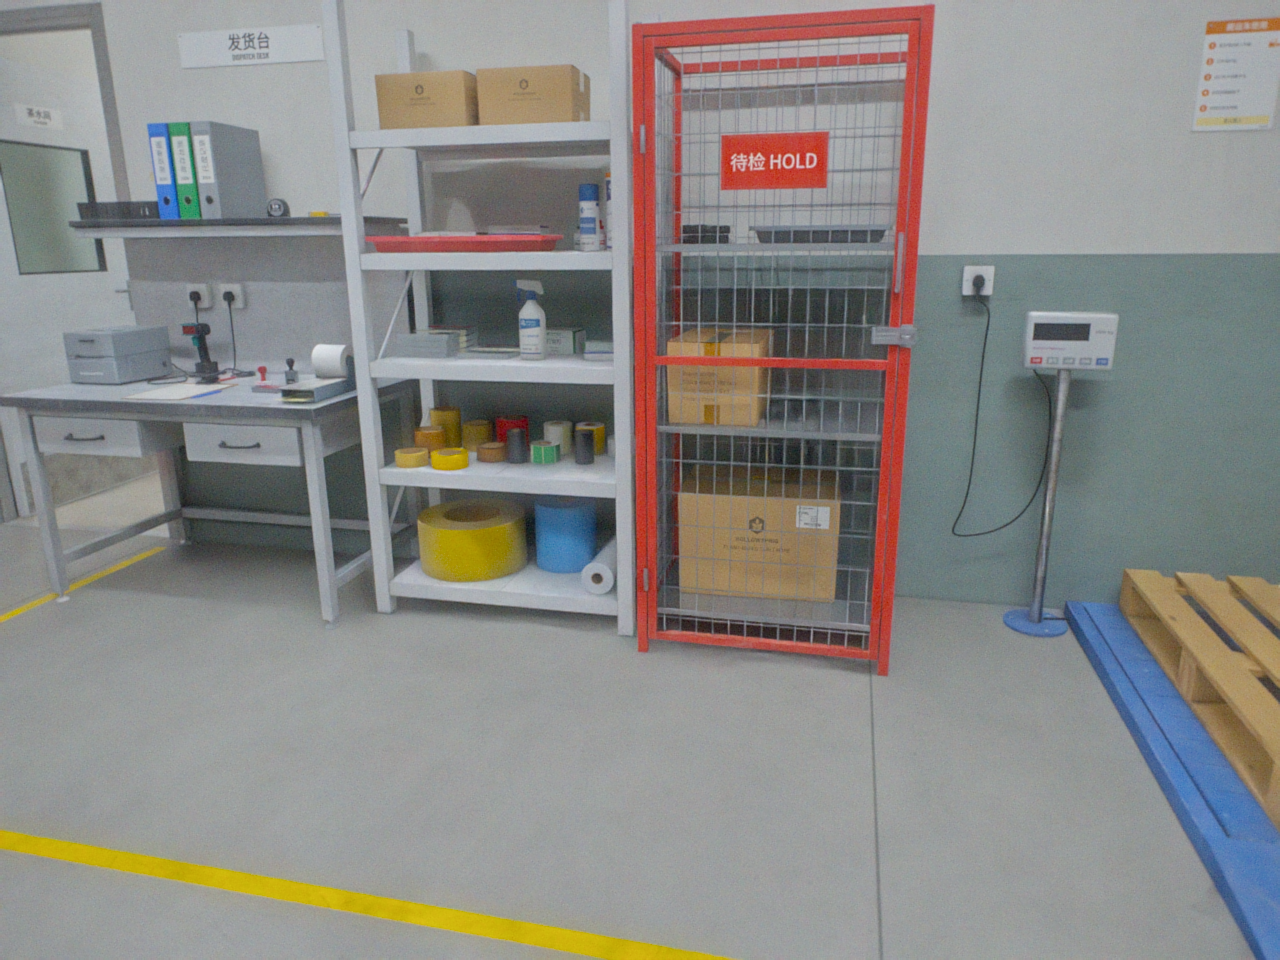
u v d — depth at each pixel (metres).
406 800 2.027
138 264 3.446
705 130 2.909
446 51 3.039
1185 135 2.603
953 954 1.578
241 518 3.657
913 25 2.141
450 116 2.712
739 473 2.987
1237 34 2.509
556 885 1.755
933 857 1.826
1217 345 2.722
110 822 1.958
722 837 1.892
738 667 2.645
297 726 2.342
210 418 2.826
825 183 2.283
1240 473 2.798
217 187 3.028
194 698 2.491
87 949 1.605
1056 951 1.582
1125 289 2.741
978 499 3.007
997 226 2.780
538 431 3.317
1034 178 2.723
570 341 2.964
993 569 3.055
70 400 2.896
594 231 2.776
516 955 1.584
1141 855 1.826
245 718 2.384
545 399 3.278
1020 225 2.765
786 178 2.301
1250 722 1.946
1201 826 1.829
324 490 2.827
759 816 1.960
